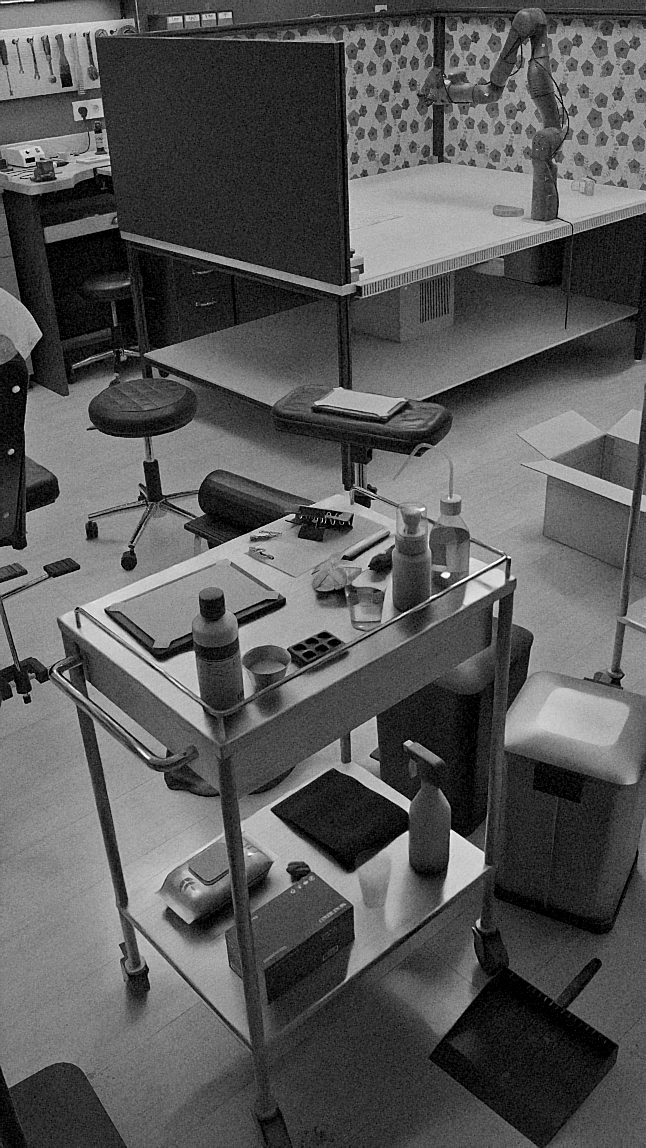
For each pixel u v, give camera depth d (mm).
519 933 2021
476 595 1507
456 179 4817
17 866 2223
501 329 4499
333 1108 1722
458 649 1551
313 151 3185
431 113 5102
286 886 1813
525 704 1977
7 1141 1285
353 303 4511
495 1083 1742
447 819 1775
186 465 3958
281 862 1862
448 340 4397
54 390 4689
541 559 3252
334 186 3175
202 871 1774
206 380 4122
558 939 2004
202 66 3419
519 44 3730
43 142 4692
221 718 1232
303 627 1453
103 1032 1864
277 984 1600
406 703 2151
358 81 4722
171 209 3846
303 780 2425
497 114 4879
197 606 1490
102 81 3870
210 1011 1896
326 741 1414
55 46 4594
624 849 1903
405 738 2205
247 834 1889
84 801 2391
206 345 4464
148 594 1524
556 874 1985
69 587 3217
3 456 2111
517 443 4014
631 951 1971
